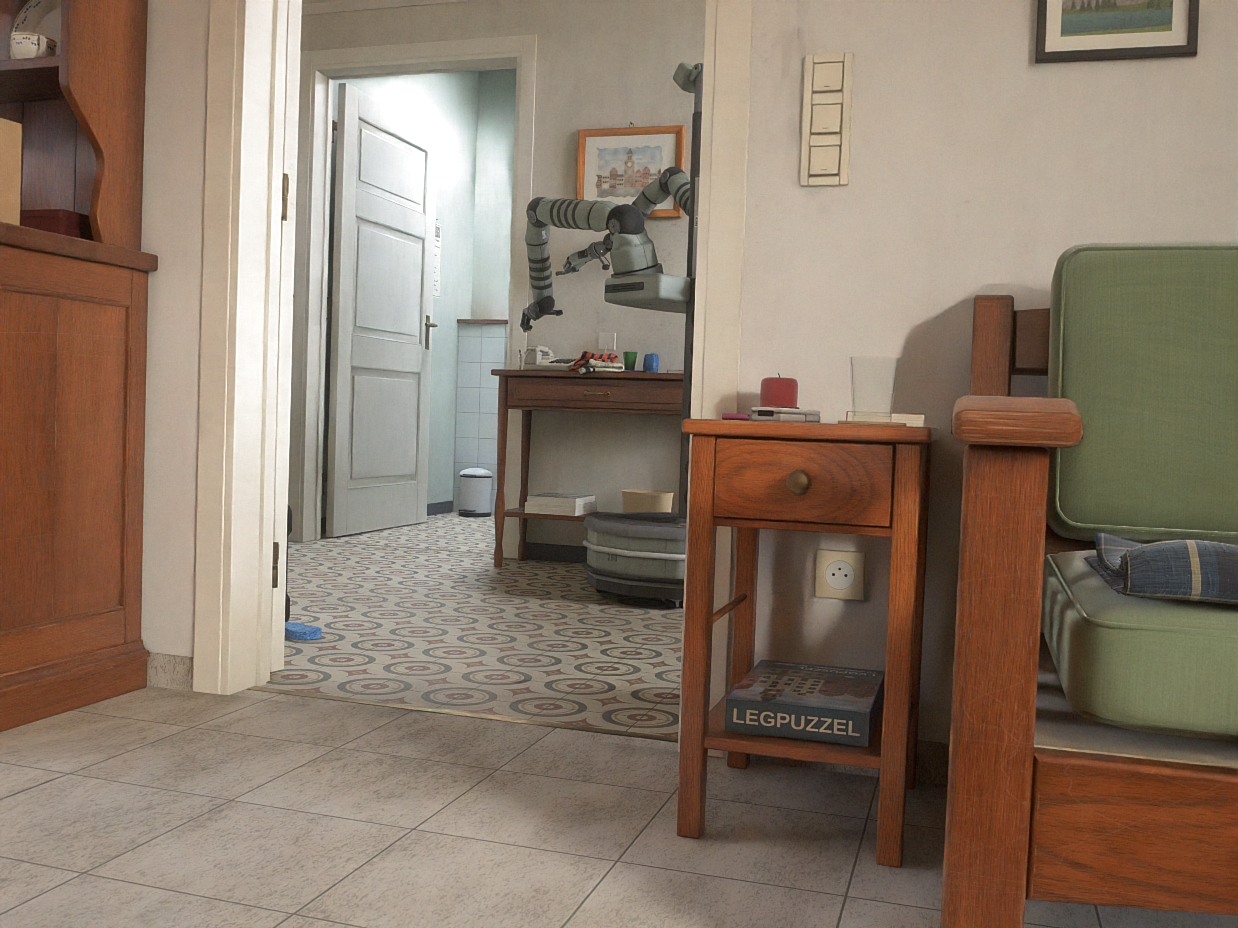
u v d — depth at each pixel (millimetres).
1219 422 1554
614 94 4614
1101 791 1042
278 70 2399
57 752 1926
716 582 2036
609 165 4614
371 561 4521
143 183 2388
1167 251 1628
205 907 1354
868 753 1579
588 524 3824
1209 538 1548
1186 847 1021
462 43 4798
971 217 1899
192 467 2368
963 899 1069
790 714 1635
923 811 1790
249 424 2380
